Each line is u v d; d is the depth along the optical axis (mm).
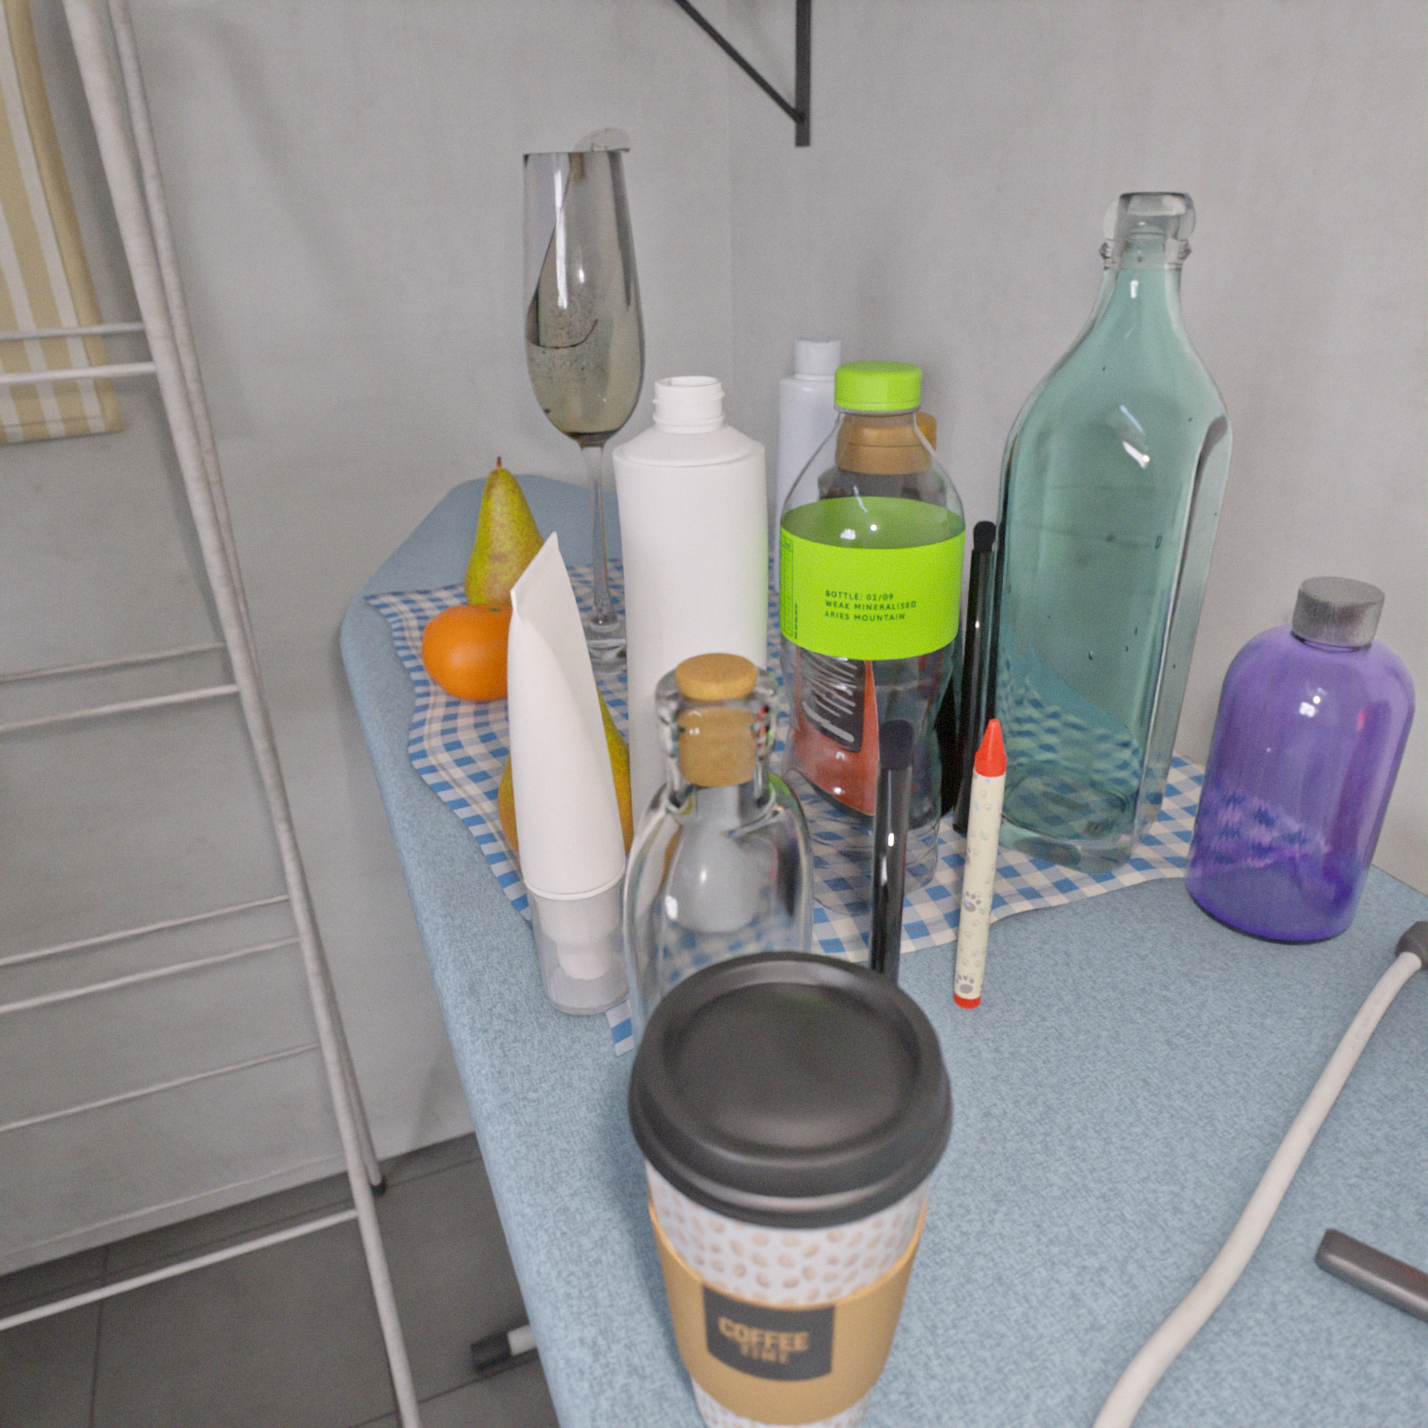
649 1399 261
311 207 981
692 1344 228
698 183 1103
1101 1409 251
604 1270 293
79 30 499
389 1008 1350
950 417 836
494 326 1082
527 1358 1186
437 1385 1160
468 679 595
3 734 1056
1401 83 473
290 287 1000
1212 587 629
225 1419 1130
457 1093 1443
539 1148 331
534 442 1143
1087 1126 334
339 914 1273
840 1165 189
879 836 284
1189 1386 260
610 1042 372
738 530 362
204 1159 1334
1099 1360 267
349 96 959
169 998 1232
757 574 377
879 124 849
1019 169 712
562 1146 332
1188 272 601
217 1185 1356
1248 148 551
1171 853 466
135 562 1041
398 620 735
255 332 1004
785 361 1075
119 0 807
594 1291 287
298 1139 1375
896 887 289
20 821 1094
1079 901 438
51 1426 1124
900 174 836
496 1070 361
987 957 408
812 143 948
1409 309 490
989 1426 253
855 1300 208
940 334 828
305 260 996
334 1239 1328
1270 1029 370
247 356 1009
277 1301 1253
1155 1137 329
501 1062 364
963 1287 286
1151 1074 353
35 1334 1218
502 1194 324
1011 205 726
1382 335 504
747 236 1100
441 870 469
